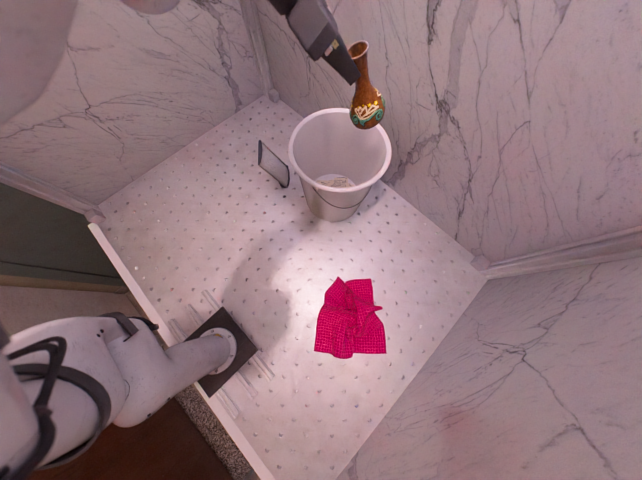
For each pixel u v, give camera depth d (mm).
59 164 606
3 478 95
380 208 765
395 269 695
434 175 604
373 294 669
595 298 360
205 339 509
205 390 561
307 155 657
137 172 783
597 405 256
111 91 579
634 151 302
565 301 402
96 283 1117
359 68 302
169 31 578
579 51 279
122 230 731
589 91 296
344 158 722
